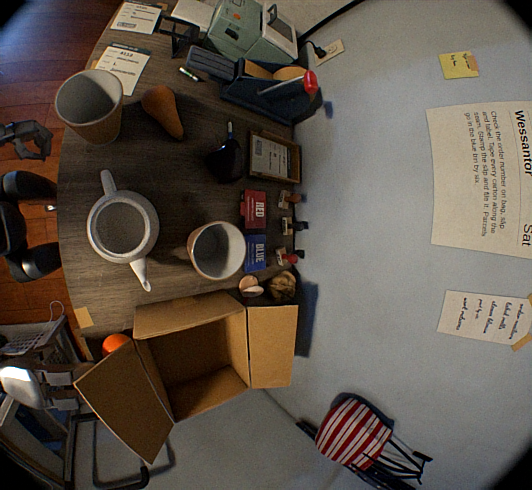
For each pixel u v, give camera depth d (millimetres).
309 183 498
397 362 292
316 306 507
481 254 171
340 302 437
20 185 170
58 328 488
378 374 327
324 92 401
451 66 130
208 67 239
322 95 409
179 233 327
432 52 146
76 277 198
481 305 162
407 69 207
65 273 184
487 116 116
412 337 274
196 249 350
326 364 472
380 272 347
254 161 408
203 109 317
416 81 204
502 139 106
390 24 179
